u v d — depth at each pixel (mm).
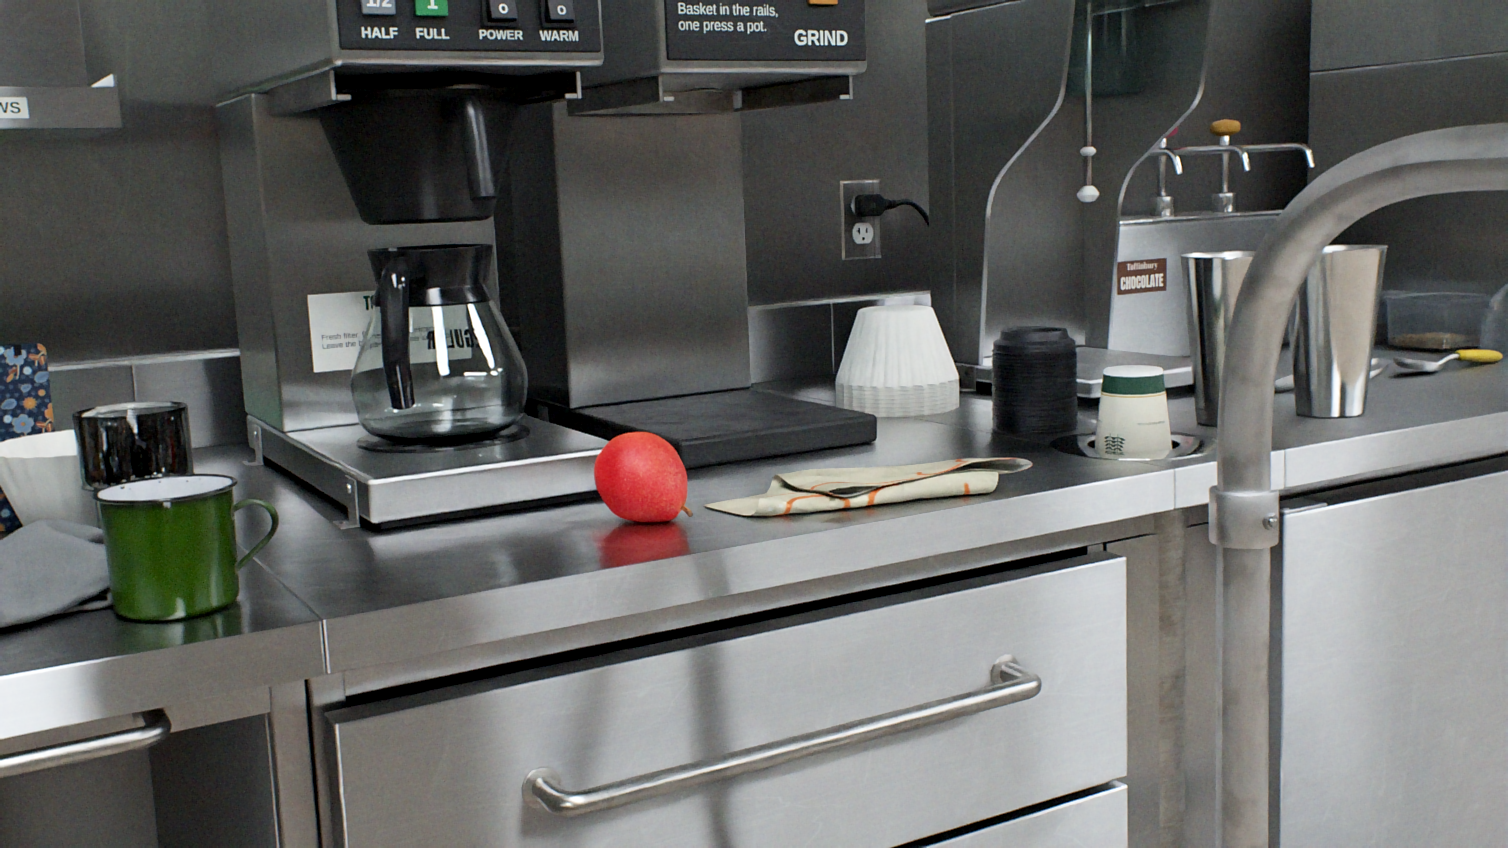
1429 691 1571
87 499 1182
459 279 1332
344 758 1020
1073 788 1363
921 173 2166
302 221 1444
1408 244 2248
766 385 2000
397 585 1053
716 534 1166
